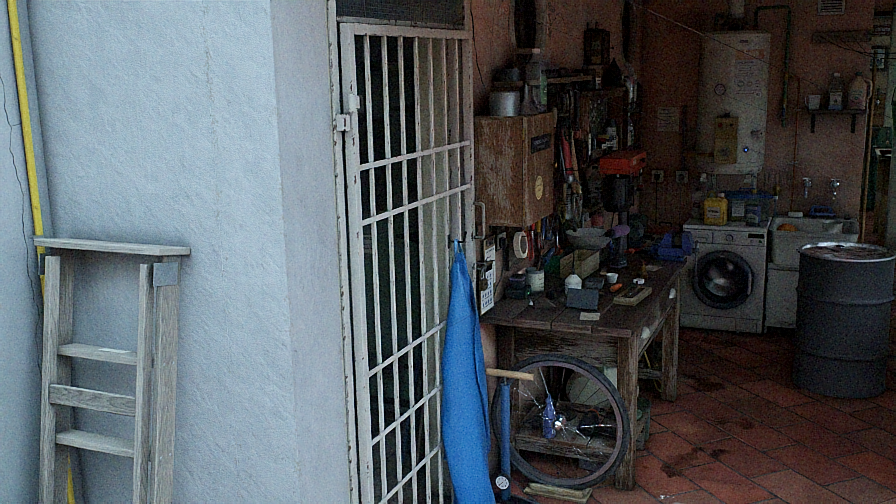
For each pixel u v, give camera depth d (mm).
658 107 6252
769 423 4298
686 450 4023
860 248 4786
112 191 2454
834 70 5757
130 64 2341
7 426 2473
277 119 2193
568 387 4270
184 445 2533
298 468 2382
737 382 4852
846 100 5763
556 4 4274
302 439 2392
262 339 2344
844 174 5855
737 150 5546
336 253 2497
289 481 2403
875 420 4303
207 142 2290
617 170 4497
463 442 3159
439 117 3336
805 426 4252
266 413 2388
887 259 4456
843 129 5804
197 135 2299
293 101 2253
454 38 3072
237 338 2378
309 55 2308
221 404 2446
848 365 4558
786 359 5202
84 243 2367
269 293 2305
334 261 2490
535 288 3841
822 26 5735
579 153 4466
